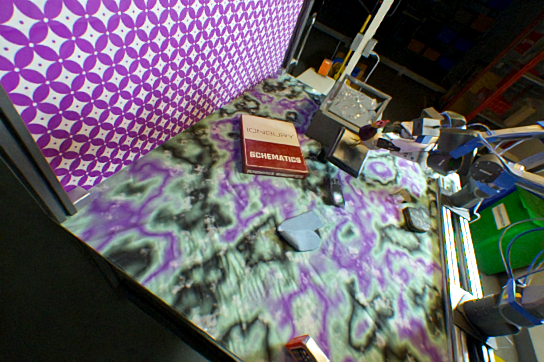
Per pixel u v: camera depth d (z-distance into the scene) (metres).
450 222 0.908
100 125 0.514
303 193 0.808
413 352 0.577
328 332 0.546
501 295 0.603
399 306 0.645
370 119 0.966
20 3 0.305
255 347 0.484
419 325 0.627
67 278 1.071
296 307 0.560
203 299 0.511
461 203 0.951
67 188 0.531
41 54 0.354
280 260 0.624
